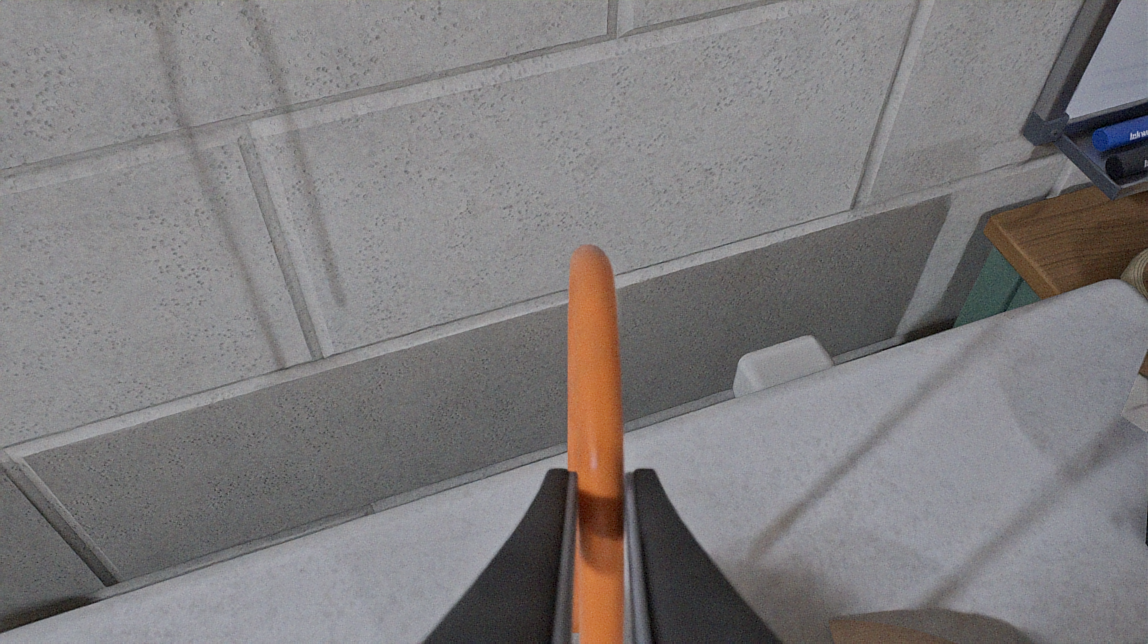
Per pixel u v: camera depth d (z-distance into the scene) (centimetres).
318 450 71.3
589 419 13.8
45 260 50.4
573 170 58.9
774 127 62.4
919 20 60.2
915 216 76.1
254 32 45.0
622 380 78.9
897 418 54.4
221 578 48.6
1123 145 71.5
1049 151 75.9
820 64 59.6
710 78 57.2
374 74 49.0
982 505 51.0
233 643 46.5
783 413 54.6
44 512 65.7
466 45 49.6
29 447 60.7
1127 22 65.2
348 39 47.0
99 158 47.4
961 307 90.4
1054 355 57.1
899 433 53.8
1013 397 55.3
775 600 47.8
